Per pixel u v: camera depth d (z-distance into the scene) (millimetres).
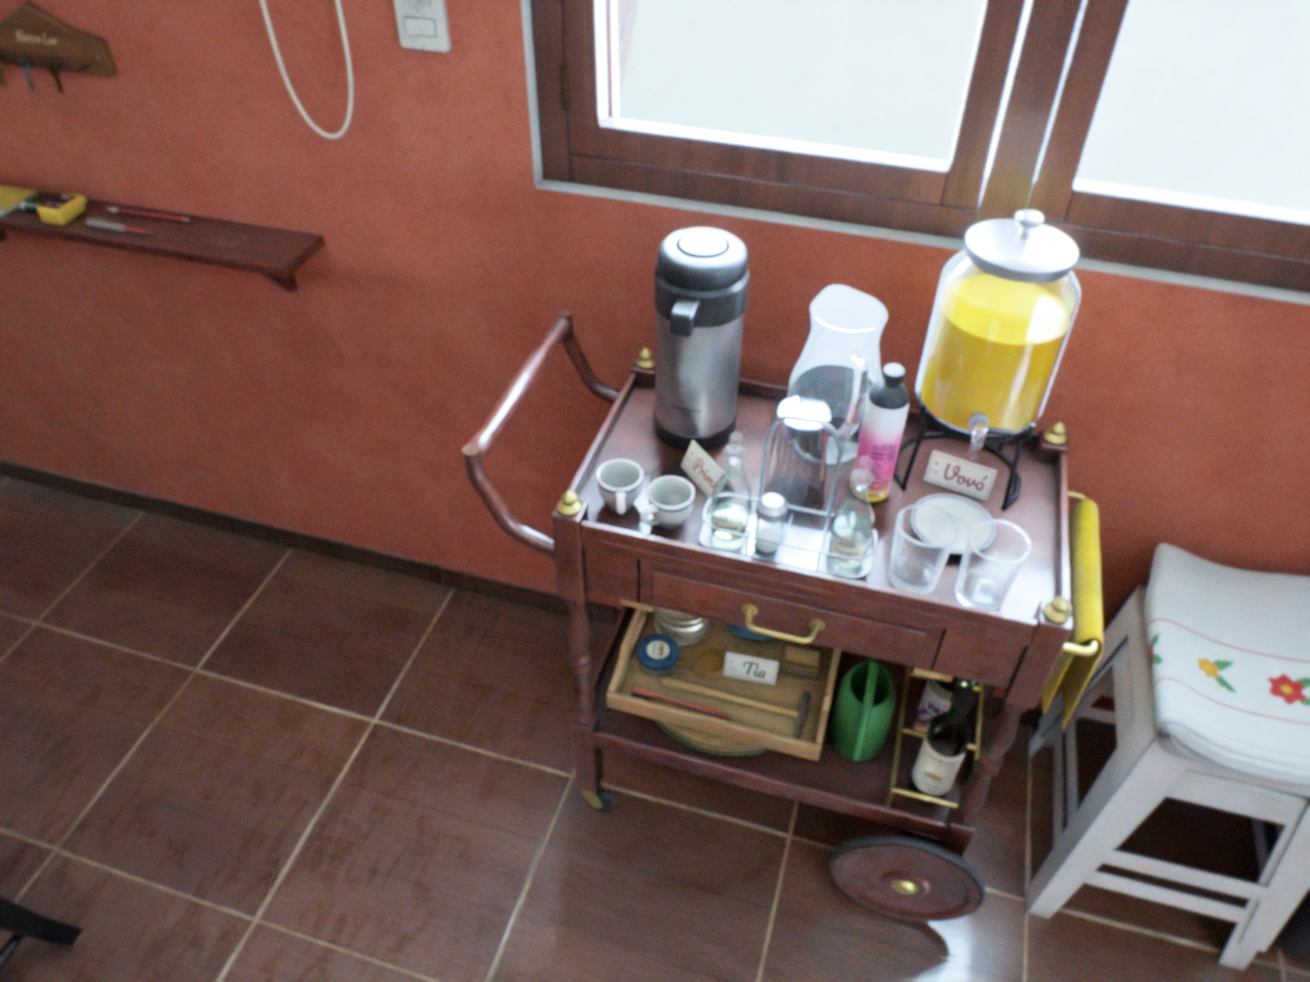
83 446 2266
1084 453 1482
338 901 1659
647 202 1424
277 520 2230
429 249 1591
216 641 2073
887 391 1208
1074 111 1195
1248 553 1513
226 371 1939
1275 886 1430
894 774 1499
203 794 1805
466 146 1444
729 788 1826
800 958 1595
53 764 1847
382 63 1394
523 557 2053
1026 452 1413
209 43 1454
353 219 1595
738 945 1610
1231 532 1497
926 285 1376
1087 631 1223
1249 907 1481
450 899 1664
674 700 1606
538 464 1852
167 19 1447
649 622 1748
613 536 1259
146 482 2287
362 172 1529
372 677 2008
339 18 1350
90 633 2084
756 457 1400
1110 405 1415
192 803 1791
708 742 1575
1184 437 1413
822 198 1368
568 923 1636
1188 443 1418
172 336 1917
